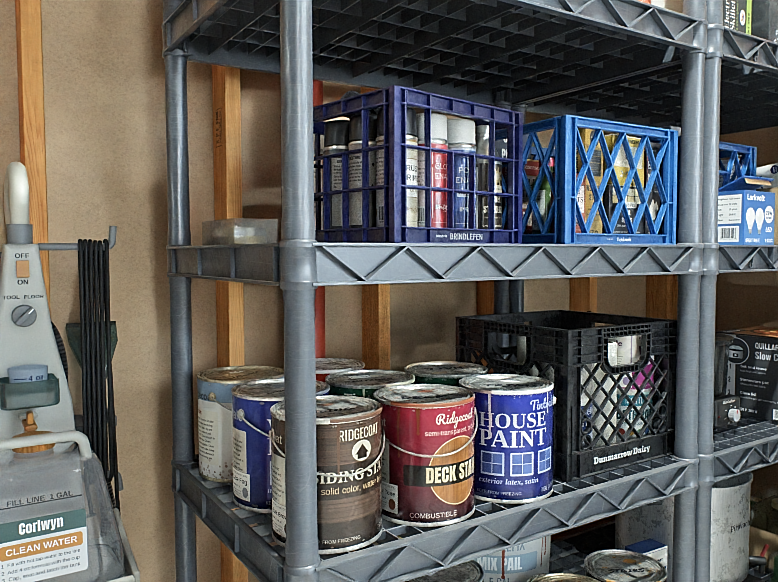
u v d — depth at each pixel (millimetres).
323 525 957
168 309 1589
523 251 1113
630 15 1231
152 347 1573
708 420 1405
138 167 1539
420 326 1984
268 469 1107
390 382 1243
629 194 1314
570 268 1175
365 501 981
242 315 1595
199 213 1619
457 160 1149
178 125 1344
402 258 985
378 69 1569
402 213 1044
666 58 1422
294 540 909
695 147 1345
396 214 1026
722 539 1620
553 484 1266
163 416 1594
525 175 1292
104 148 1499
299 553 908
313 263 898
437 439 1048
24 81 1332
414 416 1046
